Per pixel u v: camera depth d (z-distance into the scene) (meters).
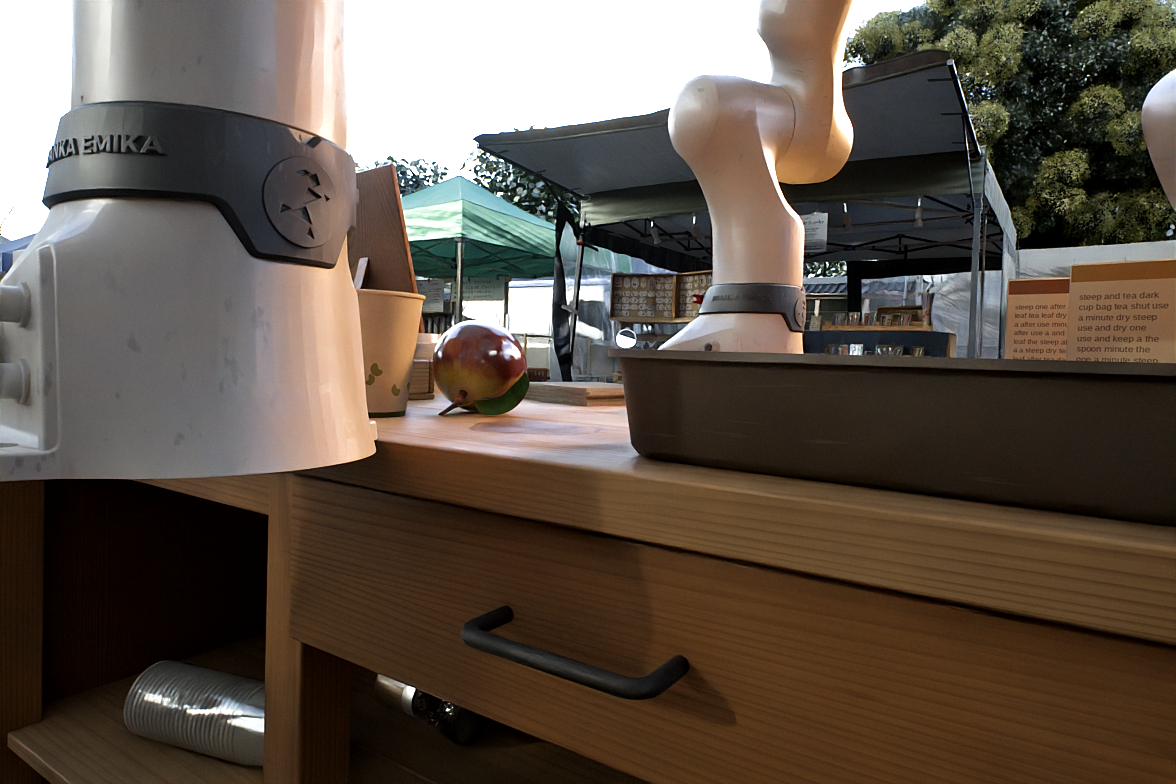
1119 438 0.244
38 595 0.834
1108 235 21.276
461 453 0.374
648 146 3.844
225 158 0.277
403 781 0.749
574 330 4.992
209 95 0.278
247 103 0.284
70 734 0.815
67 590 0.896
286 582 0.507
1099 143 20.638
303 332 0.301
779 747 0.295
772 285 0.846
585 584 0.348
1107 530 0.235
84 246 0.266
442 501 0.383
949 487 0.278
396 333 0.525
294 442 0.289
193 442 0.268
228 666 1.000
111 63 0.275
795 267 0.863
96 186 0.271
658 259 6.091
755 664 0.300
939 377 0.275
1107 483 0.248
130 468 0.261
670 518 0.307
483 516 0.384
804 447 0.309
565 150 4.050
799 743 0.290
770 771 0.297
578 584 0.350
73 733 0.818
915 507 0.263
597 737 0.344
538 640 0.363
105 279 0.266
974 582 0.244
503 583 0.376
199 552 1.032
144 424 0.264
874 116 3.334
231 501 0.554
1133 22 21.871
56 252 0.263
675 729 0.321
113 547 0.938
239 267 0.283
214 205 0.279
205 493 0.574
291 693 0.504
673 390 0.343
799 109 0.856
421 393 0.723
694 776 0.316
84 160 0.273
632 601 0.333
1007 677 0.250
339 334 0.323
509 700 0.374
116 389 0.264
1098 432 0.248
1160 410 0.237
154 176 0.270
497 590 0.378
